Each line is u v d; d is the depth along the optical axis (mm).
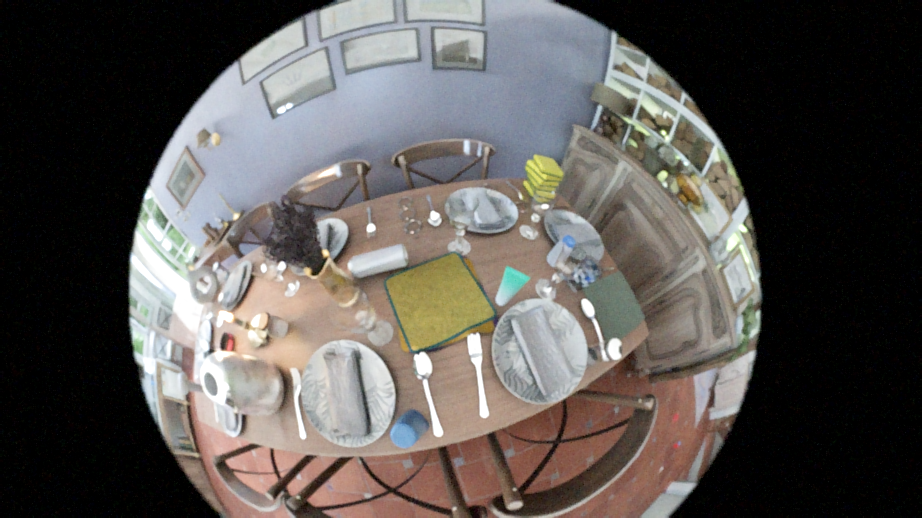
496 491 734
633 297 478
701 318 340
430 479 797
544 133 1074
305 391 362
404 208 661
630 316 444
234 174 577
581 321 452
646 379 940
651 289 736
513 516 171
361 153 992
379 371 398
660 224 551
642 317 441
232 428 255
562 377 372
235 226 613
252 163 620
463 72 598
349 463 818
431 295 490
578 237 562
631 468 570
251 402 235
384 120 828
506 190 714
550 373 384
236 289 501
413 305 478
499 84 687
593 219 1106
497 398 380
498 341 422
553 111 863
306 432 326
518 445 883
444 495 737
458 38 337
